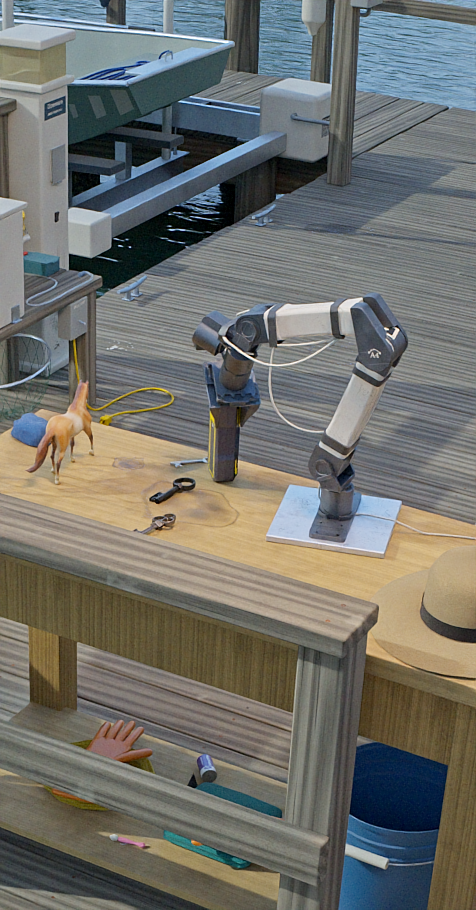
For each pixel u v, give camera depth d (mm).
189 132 8809
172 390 6027
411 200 7821
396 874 3341
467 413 5885
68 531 3133
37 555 3101
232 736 4328
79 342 5765
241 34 9745
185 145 8864
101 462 3605
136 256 8808
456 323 6560
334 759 2995
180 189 7466
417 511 3425
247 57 9826
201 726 4365
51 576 3353
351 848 3335
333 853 3140
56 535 3121
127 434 3715
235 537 3338
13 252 5225
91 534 3123
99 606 3324
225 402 3355
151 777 3231
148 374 6142
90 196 8160
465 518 5253
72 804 3797
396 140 8663
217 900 3544
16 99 5628
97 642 3373
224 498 3470
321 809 3066
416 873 3338
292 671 3148
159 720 4388
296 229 7456
